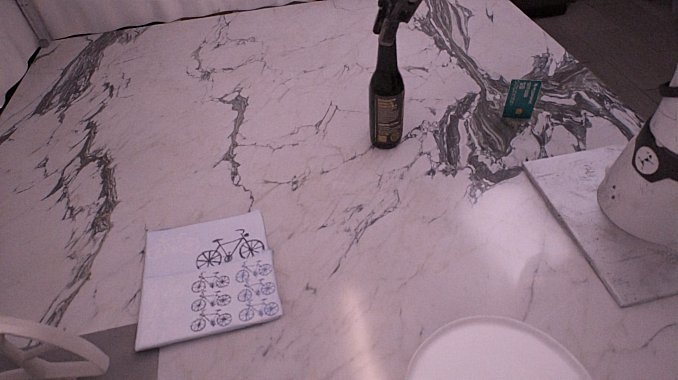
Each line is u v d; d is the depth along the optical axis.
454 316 0.547
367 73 0.951
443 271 0.593
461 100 0.864
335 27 1.111
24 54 1.074
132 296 0.591
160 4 1.151
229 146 0.803
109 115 0.894
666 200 0.554
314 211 0.681
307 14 1.173
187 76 0.984
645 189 0.568
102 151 0.813
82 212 0.706
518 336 0.513
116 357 0.529
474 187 0.698
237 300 0.562
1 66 0.968
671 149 0.518
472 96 0.871
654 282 0.551
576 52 2.365
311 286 0.588
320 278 0.596
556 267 0.587
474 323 0.525
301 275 0.601
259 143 0.804
